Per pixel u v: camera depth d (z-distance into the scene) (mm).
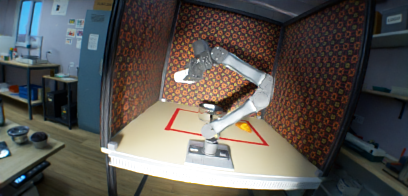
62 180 1089
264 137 1040
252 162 691
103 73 490
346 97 617
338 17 695
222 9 1302
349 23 617
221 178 556
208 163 610
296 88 1054
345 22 646
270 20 1322
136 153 580
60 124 1965
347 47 632
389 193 802
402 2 856
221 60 604
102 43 1772
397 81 962
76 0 1990
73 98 2334
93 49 1783
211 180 560
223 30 1358
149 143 679
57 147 621
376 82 1194
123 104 719
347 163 1342
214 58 618
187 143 761
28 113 1906
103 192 1150
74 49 2163
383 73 1118
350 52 614
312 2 1985
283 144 969
